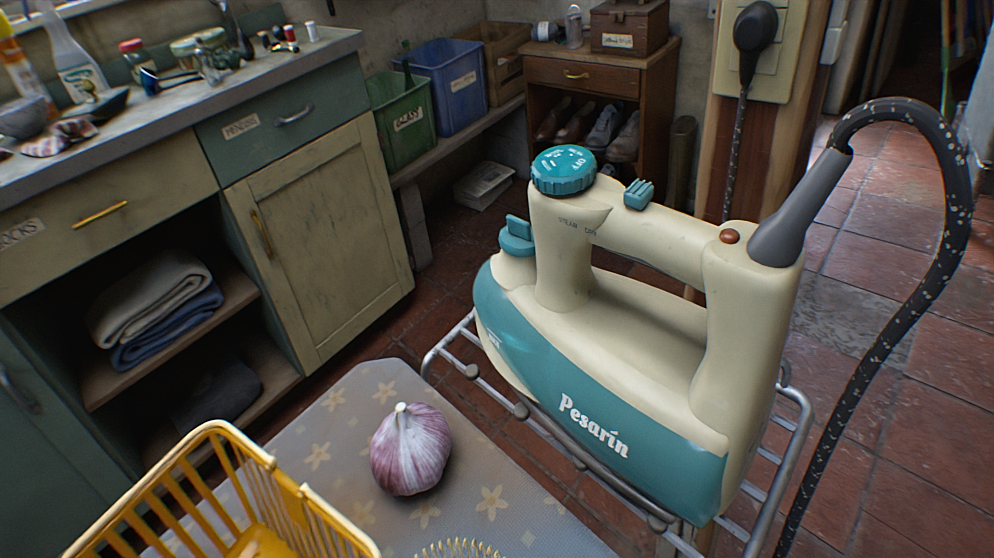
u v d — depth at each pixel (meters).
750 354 0.225
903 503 1.110
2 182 0.950
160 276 1.336
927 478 1.140
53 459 1.152
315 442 0.369
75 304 1.532
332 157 1.463
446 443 0.319
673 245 0.244
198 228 1.735
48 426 1.121
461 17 2.364
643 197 0.253
